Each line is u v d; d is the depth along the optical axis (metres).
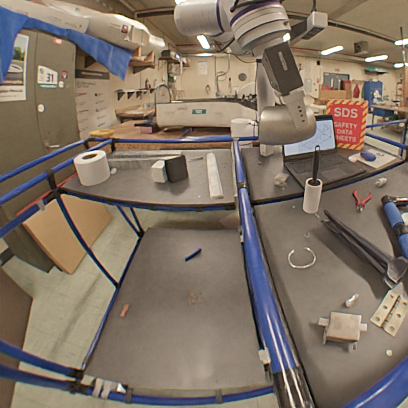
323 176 0.602
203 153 0.872
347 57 7.352
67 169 0.718
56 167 0.311
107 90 1.867
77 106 1.232
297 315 0.134
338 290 0.172
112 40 1.393
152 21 3.225
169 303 0.386
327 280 0.200
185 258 0.709
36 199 0.336
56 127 0.665
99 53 1.208
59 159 0.651
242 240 0.366
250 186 0.573
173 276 0.568
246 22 0.217
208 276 0.627
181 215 1.297
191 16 0.324
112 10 1.697
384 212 0.363
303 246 0.299
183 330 0.261
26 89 0.379
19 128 0.317
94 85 1.557
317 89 7.681
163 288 0.466
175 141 0.858
